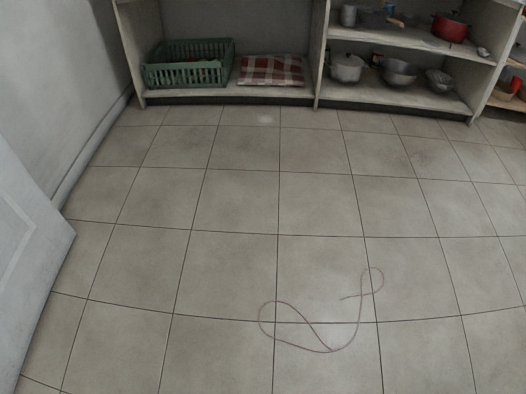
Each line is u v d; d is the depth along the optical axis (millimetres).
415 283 918
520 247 980
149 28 1564
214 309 878
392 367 736
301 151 1375
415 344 776
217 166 1310
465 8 1420
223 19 1725
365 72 1764
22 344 704
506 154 1396
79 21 1117
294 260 996
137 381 713
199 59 1856
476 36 1366
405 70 1676
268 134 1463
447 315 828
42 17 874
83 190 1218
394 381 706
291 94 1543
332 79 1676
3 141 656
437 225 1079
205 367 755
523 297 831
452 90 1676
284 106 1640
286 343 805
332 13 1550
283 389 713
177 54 1928
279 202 1170
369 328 825
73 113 1199
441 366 718
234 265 985
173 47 1885
